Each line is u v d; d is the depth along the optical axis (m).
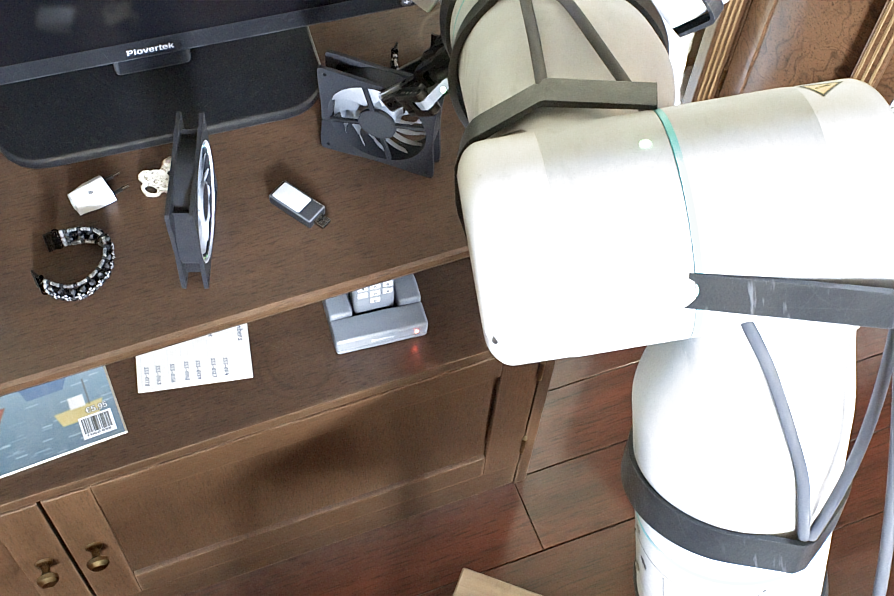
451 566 1.802
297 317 1.478
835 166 0.494
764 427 0.558
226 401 1.418
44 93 1.286
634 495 0.628
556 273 0.497
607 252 0.495
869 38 1.613
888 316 0.508
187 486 1.486
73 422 1.392
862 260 0.501
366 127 1.231
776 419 0.557
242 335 1.461
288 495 1.618
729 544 0.599
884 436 1.936
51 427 1.388
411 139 1.291
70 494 1.377
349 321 1.441
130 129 1.266
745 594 0.639
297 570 1.791
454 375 1.482
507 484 1.871
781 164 0.495
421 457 1.674
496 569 1.803
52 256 1.201
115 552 1.549
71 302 1.175
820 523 0.588
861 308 0.506
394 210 1.244
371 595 1.776
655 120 0.517
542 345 0.518
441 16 0.721
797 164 0.494
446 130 1.299
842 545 1.841
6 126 1.262
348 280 1.199
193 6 1.226
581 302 0.502
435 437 1.635
